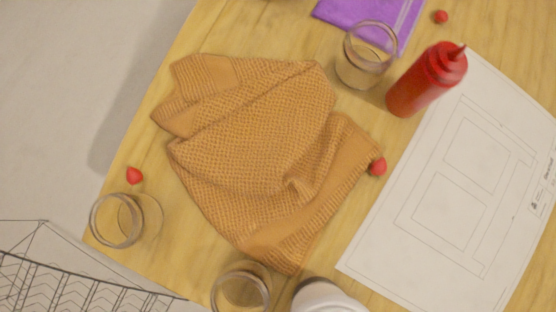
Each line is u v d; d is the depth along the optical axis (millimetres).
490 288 485
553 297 481
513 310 481
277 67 507
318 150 504
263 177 456
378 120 513
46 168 1494
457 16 533
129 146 510
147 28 1562
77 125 1515
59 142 1507
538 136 510
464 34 529
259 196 468
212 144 468
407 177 503
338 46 525
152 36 1557
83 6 1582
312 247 492
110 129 1512
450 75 346
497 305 481
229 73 503
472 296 484
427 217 497
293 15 531
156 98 517
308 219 490
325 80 496
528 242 492
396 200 500
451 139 509
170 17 1567
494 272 487
